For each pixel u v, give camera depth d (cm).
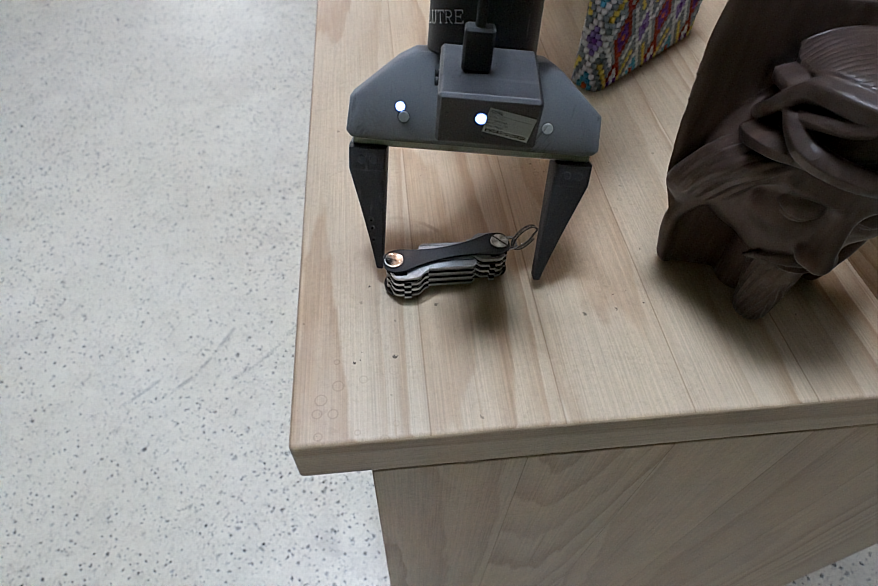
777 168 26.6
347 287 35.7
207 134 184.7
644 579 66.8
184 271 148.7
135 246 153.4
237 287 146.1
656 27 51.3
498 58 24.3
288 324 139.5
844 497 48.2
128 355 132.4
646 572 63.7
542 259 34.7
